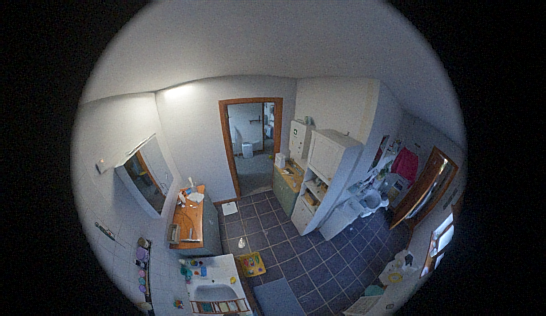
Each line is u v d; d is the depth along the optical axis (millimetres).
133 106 511
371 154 1022
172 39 165
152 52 166
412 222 1130
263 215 2100
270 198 2481
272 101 1579
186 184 1740
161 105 989
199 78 1027
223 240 1588
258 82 1367
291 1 93
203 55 434
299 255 1396
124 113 403
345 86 842
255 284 988
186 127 1308
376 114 671
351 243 1403
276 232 1787
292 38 328
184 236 871
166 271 432
